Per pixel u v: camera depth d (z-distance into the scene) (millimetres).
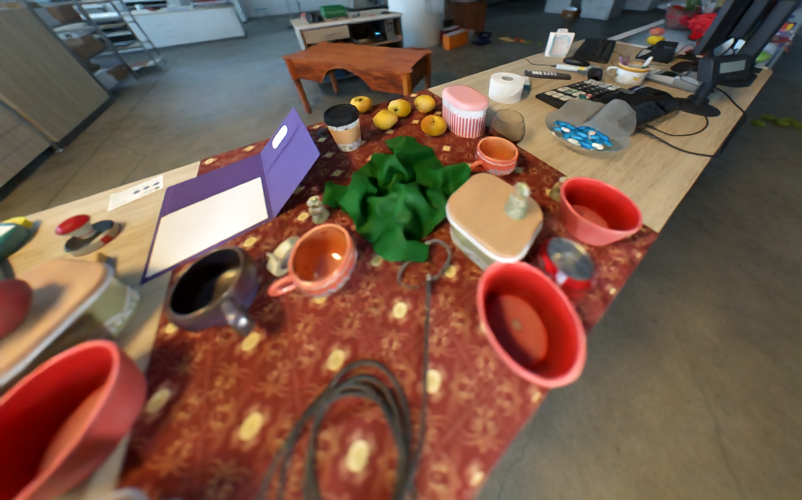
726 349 780
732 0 749
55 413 254
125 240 442
